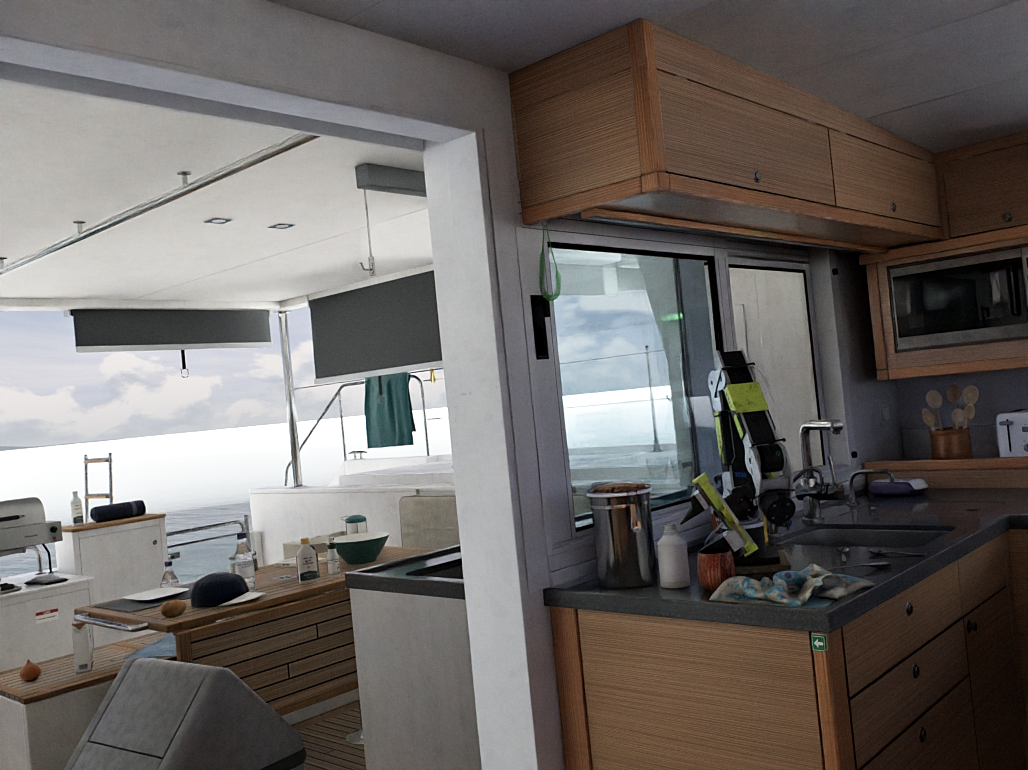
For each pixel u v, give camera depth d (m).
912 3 1.853
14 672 3.825
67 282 4.651
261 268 4.798
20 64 1.381
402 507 5.394
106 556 5.451
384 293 5.478
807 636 1.610
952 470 3.018
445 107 1.899
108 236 3.693
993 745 2.143
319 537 4.734
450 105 1.910
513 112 2.040
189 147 2.642
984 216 2.907
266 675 3.176
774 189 2.162
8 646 4.710
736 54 2.050
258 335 6.124
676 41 1.901
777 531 2.459
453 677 2.214
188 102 1.679
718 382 2.058
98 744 1.959
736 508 1.932
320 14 1.676
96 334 5.352
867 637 1.700
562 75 1.949
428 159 2.083
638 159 1.835
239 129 2.526
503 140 2.011
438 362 5.174
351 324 5.691
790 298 3.318
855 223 2.484
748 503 1.919
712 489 1.955
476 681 2.065
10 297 4.938
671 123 1.861
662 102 1.843
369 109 1.745
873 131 2.634
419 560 2.617
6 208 3.113
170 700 1.931
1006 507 2.542
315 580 3.489
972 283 2.940
